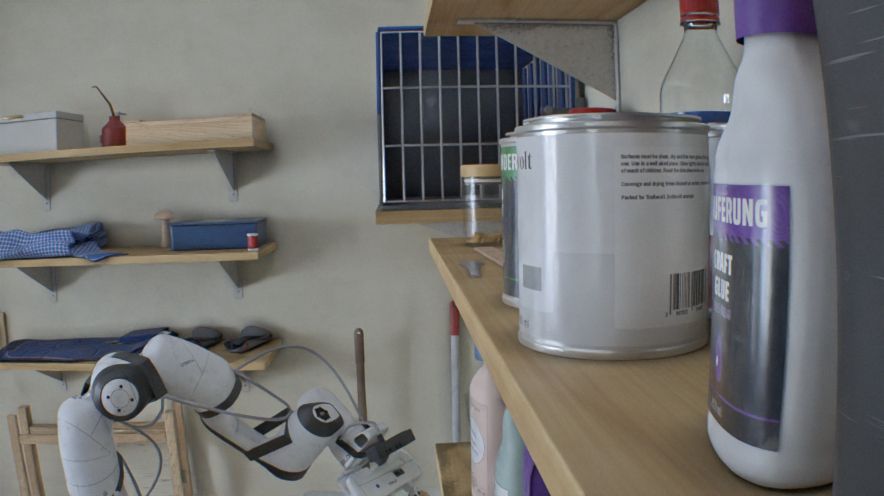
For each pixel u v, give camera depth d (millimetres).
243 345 1941
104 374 1205
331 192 2102
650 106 867
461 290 601
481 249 885
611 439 251
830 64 106
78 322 2080
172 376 1295
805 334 188
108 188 2050
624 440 250
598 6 886
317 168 2093
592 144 354
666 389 307
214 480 2158
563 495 229
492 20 959
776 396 192
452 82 1600
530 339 393
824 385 188
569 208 363
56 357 1806
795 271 187
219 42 2036
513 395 330
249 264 2104
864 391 103
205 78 2043
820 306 186
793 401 190
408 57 1409
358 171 2102
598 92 1091
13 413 2090
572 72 984
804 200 185
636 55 905
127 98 2030
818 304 186
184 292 2097
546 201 373
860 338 104
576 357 368
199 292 2101
